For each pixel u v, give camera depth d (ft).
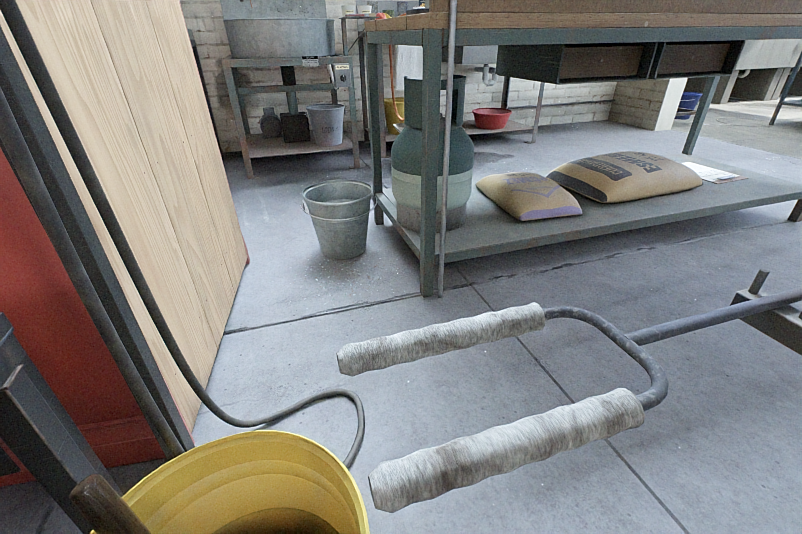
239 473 1.752
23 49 1.450
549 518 2.498
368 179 8.408
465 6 3.223
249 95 10.038
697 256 5.384
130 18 2.740
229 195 4.724
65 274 2.110
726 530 2.427
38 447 1.603
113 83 2.418
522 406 3.250
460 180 4.526
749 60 15.700
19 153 1.310
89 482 1.287
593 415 0.766
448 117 3.561
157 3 3.246
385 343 0.947
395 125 5.759
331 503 1.735
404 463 0.684
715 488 2.651
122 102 2.498
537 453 0.723
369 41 4.935
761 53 15.718
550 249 5.603
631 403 0.788
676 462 2.814
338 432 3.056
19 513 2.559
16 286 2.094
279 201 7.343
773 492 2.624
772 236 5.882
